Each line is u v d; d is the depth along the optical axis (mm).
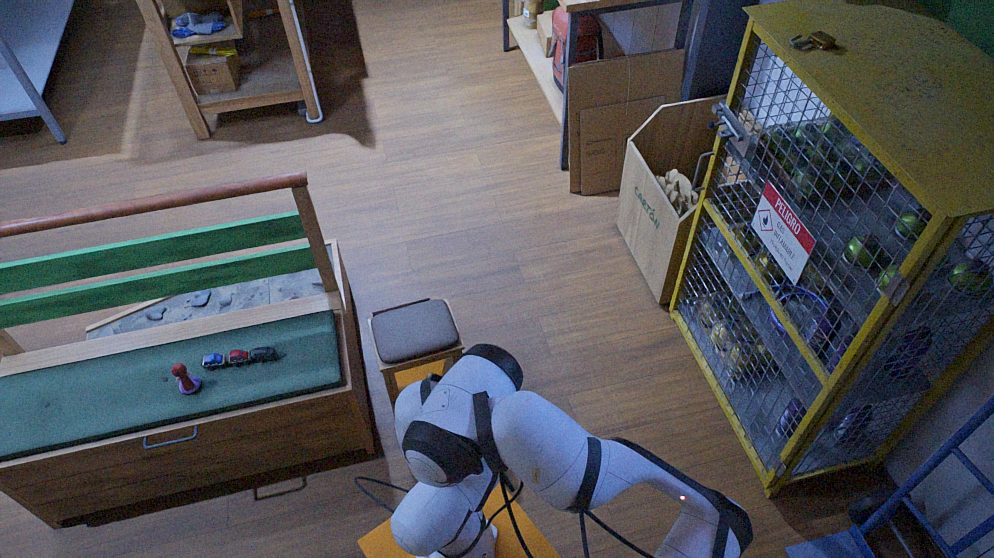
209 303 2608
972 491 1939
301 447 2236
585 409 2484
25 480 1990
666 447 2381
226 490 2305
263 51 3738
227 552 2170
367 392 2546
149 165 3430
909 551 2038
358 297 2847
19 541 2205
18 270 1916
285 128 3613
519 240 3048
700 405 2487
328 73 3949
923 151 1379
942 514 2074
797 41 1657
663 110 2653
